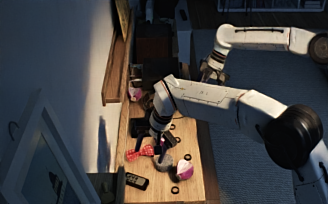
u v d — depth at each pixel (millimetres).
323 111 3029
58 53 703
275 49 1344
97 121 1121
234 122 850
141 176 1414
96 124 1102
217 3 4584
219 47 1435
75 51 846
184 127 1639
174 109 1027
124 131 1620
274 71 3515
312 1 4597
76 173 616
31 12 552
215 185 2432
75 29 849
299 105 789
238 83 3358
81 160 884
